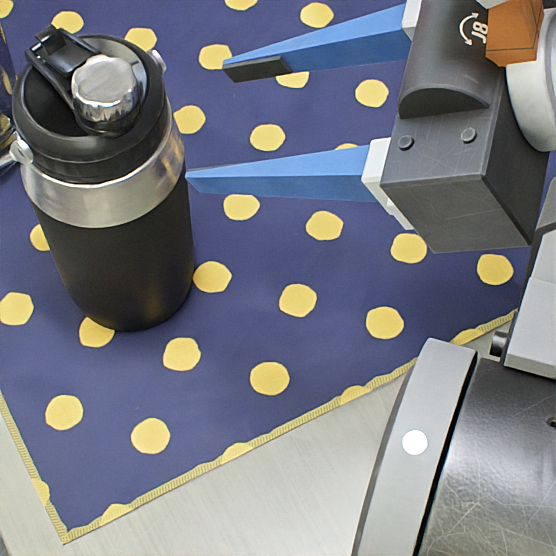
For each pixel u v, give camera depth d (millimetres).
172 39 897
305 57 651
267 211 831
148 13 909
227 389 777
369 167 579
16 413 775
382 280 807
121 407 775
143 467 757
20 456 763
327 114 864
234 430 765
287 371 781
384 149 580
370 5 905
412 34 615
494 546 271
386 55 635
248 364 784
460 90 541
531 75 546
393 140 563
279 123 861
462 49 549
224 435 764
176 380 781
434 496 273
